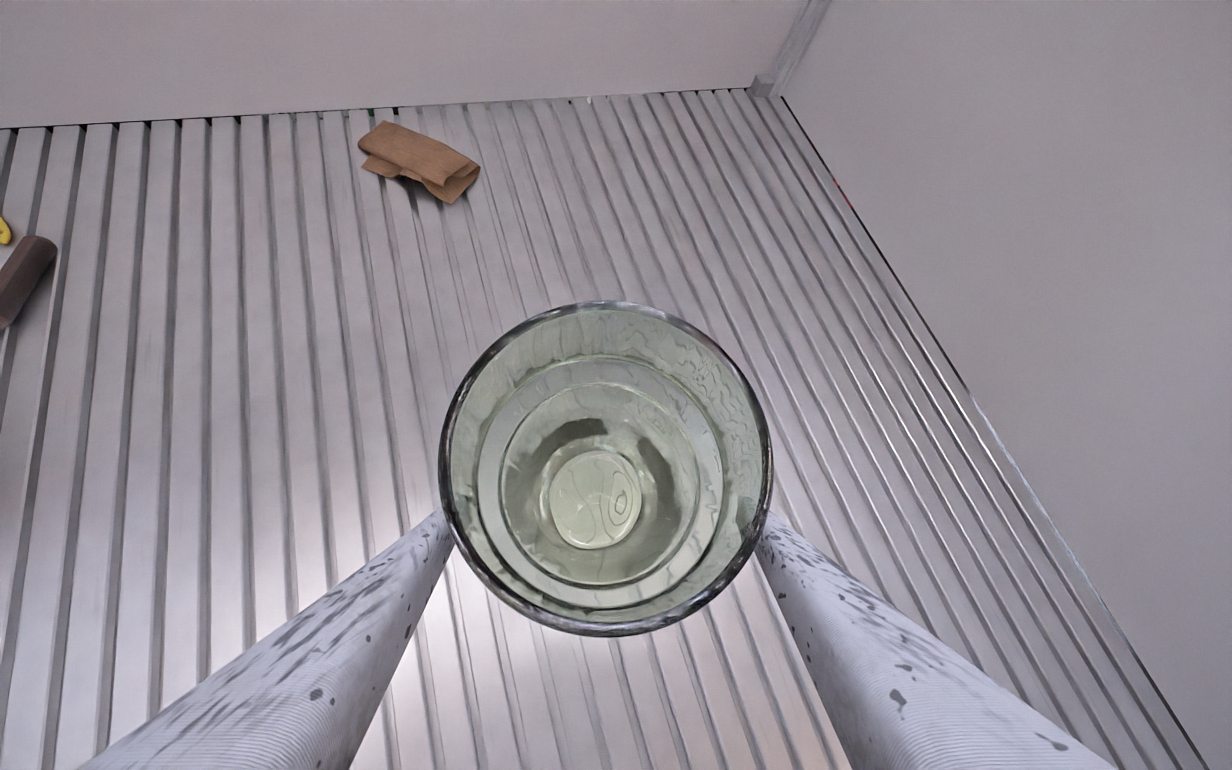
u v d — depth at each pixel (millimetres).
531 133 705
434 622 426
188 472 442
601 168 700
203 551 423
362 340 525
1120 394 488
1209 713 477
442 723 397
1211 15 380
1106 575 536
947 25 567
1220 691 465
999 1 512
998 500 578
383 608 69
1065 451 548
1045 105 494
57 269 502
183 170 577
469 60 654
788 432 568
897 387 624
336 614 66
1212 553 449
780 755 428
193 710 51
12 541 399
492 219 627
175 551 415
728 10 704
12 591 387
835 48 724
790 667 471
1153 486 479
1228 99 381
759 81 818
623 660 439
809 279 678
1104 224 471
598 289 609
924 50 599
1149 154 430
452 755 389
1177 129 411
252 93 608
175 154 590
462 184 634
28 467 423
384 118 668
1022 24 498
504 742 398
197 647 391
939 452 598
